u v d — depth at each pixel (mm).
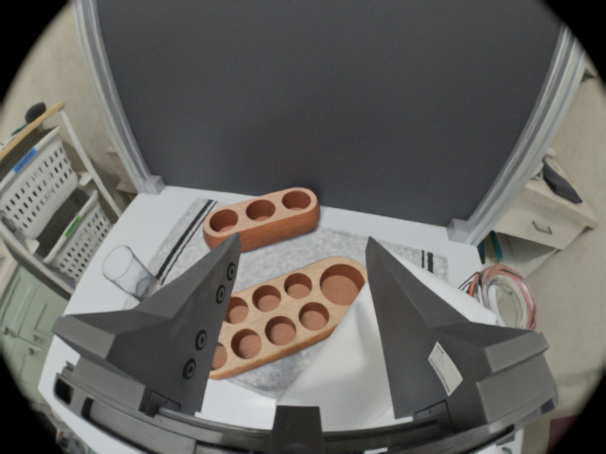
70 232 570
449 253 407
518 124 236
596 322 286
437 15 168
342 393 190
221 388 251
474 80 218
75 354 229
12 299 298
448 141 305
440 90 248
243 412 233
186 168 458
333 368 202
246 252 393
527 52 148
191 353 64
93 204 685
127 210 458
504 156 287
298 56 256
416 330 62
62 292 697
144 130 385
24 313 342
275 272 371
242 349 281
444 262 388
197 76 291
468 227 406
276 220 365
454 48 195
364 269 326
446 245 419
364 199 440
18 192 318
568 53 96
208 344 77
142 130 385
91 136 833
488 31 156
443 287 176
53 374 186
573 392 262
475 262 392
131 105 336
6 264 291
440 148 318
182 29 225
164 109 343
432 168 351
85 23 151
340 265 336
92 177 637
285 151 388
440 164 341
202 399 69
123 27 203
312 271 322
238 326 266
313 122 336
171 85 304
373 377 179
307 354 288
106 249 382
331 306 289
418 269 195
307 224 391
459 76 223
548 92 165
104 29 195
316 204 393
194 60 268
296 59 260
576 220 413
